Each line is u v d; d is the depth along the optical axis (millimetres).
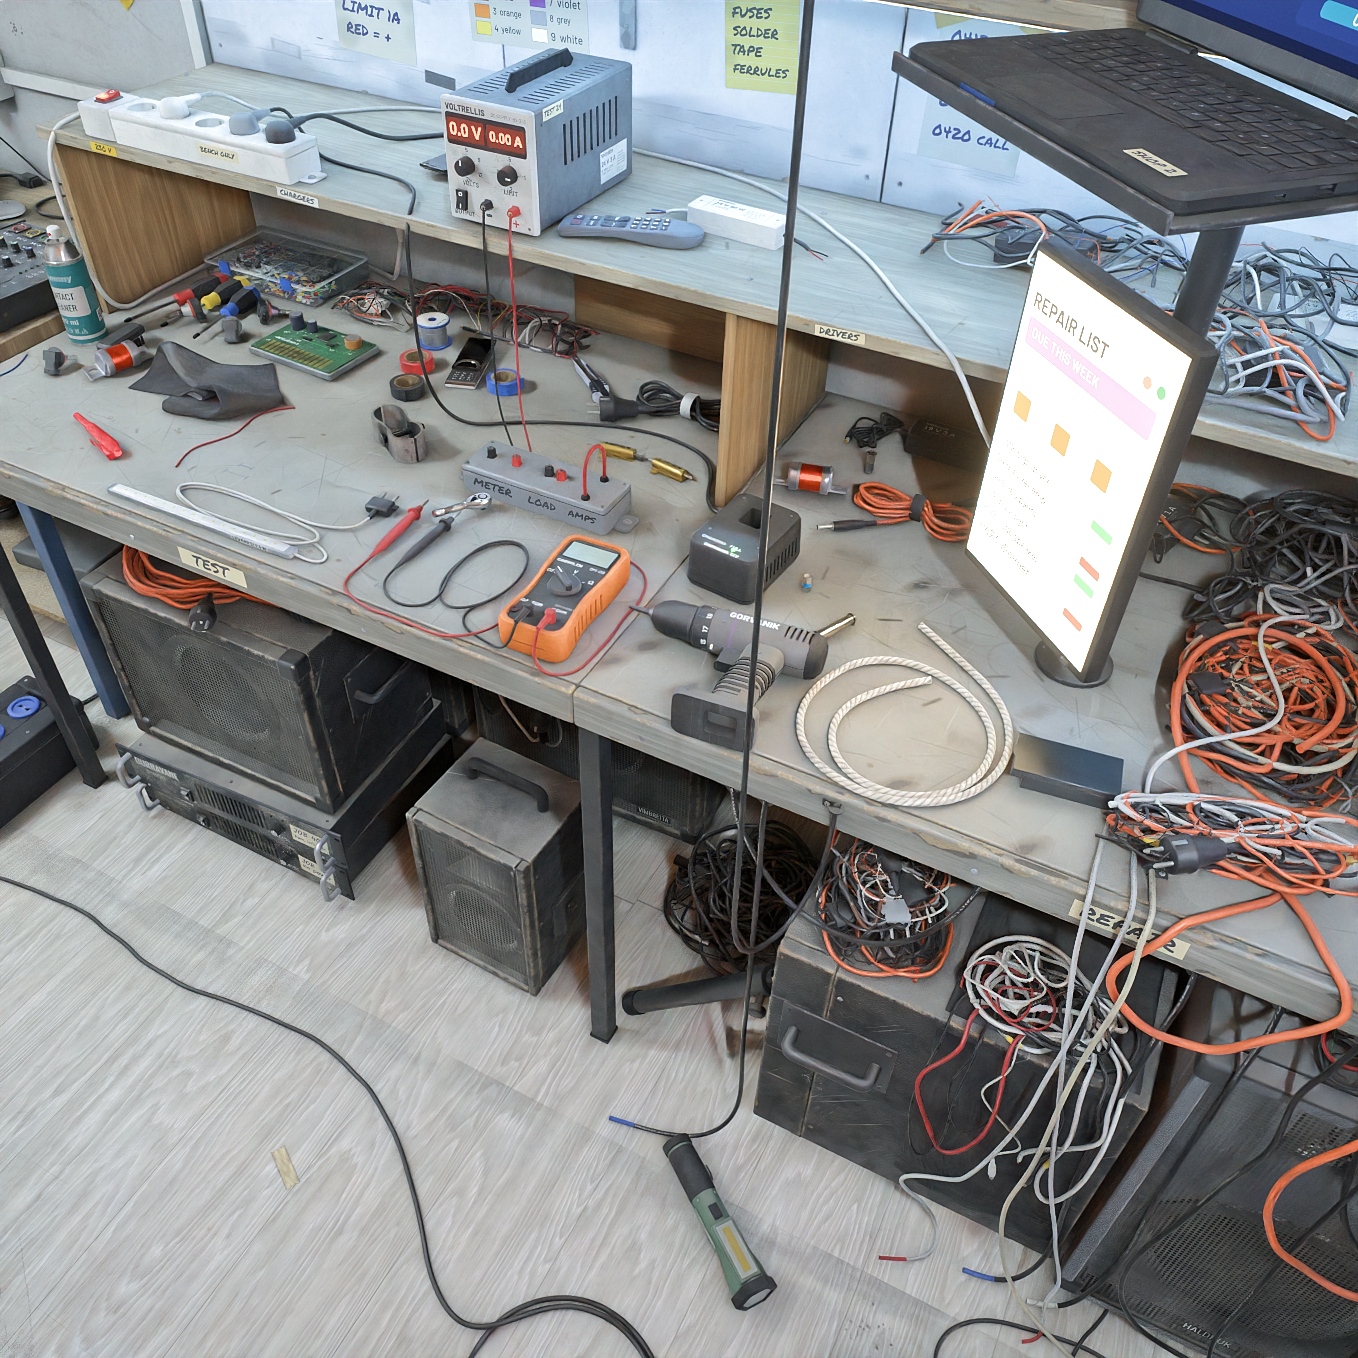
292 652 1719
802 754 1233
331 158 1621
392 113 1786
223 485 1562
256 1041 1837
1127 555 1070
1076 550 1137
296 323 1848
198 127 1588
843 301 1352
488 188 1435
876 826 1192
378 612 1377
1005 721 1268
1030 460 1174
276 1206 1650
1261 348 1212
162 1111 1747
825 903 1416
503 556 1467
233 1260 1595
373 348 1824
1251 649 1313
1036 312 1112
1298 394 1161
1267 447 1165
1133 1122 1276
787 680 1316
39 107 2221
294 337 1840
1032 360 1134
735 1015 1899
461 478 1592
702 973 1955
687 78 1596
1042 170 1458
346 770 1918
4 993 1882
